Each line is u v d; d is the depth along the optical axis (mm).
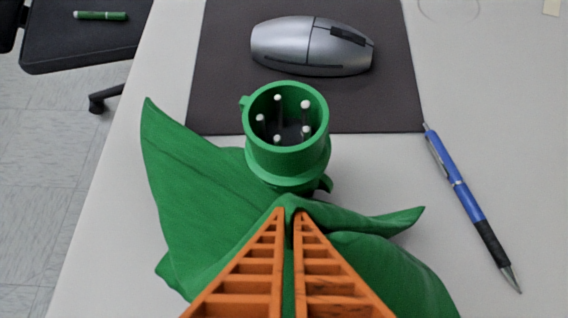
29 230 1094
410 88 325
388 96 322
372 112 315
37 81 1377
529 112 310
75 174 1177
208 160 259
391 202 279
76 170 1184
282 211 166
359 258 177
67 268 268
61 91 1347
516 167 287
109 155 312
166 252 265
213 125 317
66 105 1314
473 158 292
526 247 258
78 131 1257
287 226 159
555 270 249
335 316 105
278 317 97
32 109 1315
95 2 865
